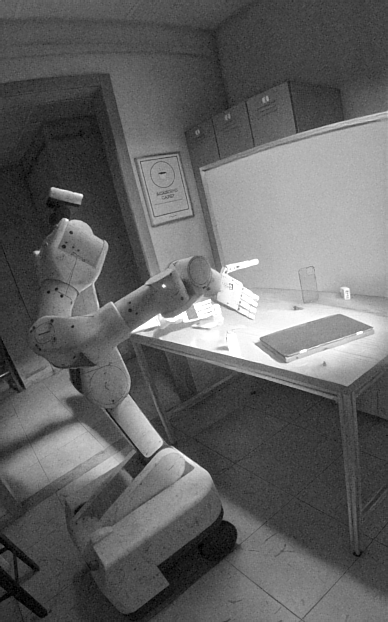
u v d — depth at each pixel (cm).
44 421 298.3
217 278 86.1
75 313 98.2
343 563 138.9
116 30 137.5
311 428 218.8
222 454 212.5
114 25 135.5
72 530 126.6
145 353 391.6
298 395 253.7
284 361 113.5
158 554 122.7
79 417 289.8
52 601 139.6
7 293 335.7
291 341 120.9
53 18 114.4
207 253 236.8
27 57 116.6
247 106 153.0
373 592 125.6
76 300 97.1
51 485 214.6
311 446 204.6
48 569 155.8
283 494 177.3
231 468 200.5
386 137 114.1
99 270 78.8
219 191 187.1
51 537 174.5
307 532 155.3
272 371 114.3
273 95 140.6
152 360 367.6
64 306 73.0
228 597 134.1
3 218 337.1
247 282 213.4
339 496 169.7
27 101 131.9
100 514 135.7
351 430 105.2
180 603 134.2
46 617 132.6
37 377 389.5
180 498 130.5
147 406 281.4
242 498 179.6
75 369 114.5
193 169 204.7
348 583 130.9
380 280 152.8
